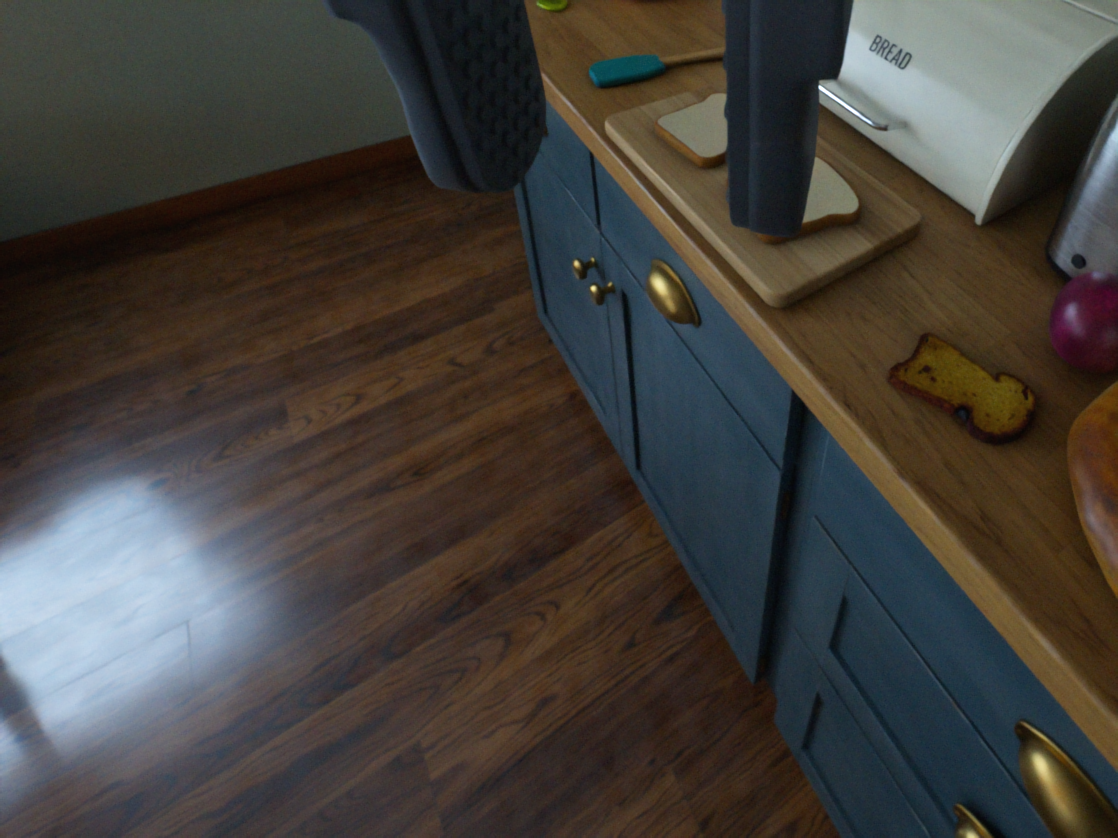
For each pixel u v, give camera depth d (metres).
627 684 1.112
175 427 1.393
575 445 1.435
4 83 1.510
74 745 0.997
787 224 0.108
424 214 1.960
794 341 0.565
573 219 1.064
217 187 1.860
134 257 1.741
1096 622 0.413
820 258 0.622
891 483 0.487
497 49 0.110
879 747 0.713
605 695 1.098
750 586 0.900
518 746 1.039
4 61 1.493
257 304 1.656
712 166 0.716
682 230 0.663
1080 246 0.616
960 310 0.610
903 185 0.753
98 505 1.261
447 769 1.011
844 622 0.709
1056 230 0.646
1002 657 0.485
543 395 1.524
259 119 1.852
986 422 0.508
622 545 1.284
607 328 1.096
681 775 1.028
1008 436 0.501
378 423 1.437
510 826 0.968
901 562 0.560
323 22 1.831
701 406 0.867
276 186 1.951
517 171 0.120
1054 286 0.645
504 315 1.693
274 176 1.935
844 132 0.829
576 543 1.279
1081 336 0.528
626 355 1.054
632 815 0.988
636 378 1.076
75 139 1.633
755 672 1.006
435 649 1.128
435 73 0.098
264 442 1.383
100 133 1.656
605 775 1.021
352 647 1.120
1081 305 0.532
